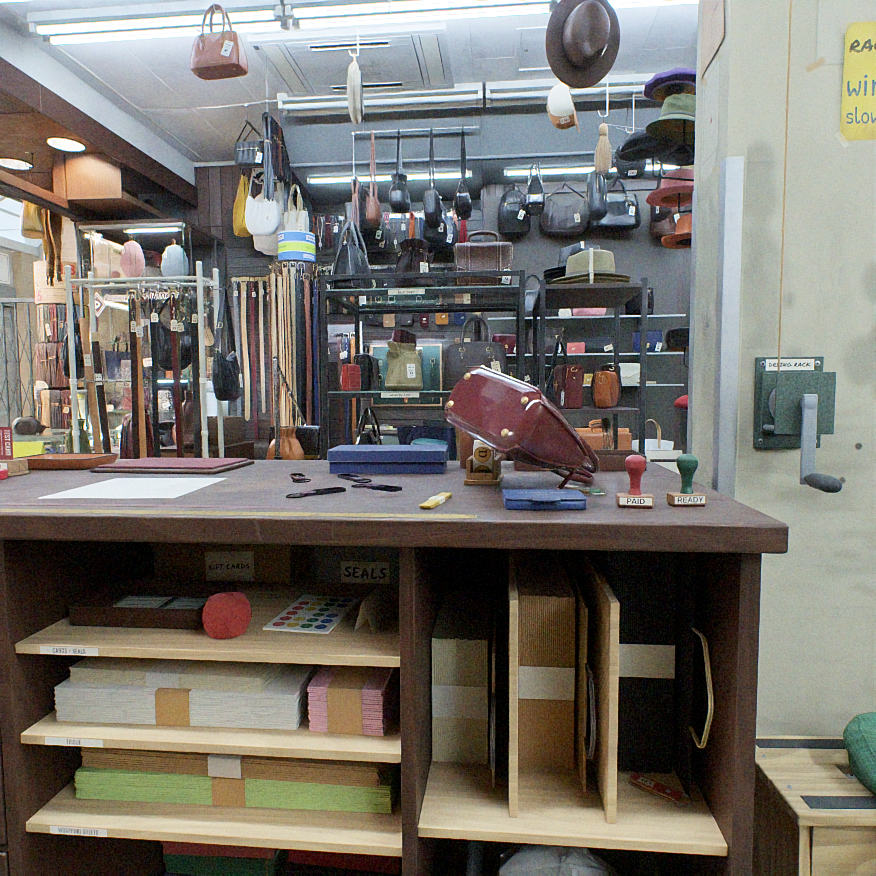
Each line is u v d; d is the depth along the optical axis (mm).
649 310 4198
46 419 4753
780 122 1136
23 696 882
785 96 1132
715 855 837
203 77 2556
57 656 950
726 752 797
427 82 3638
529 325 4556
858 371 1154
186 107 4006
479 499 895
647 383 4235
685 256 4416
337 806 905
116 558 1095
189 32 3039
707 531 728
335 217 4852
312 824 878
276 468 1279
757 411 1171
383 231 4458
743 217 1154
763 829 1070
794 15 1120
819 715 1207
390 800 901
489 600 1126
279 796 912
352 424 4949
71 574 980
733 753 773
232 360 2747
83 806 919
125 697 899
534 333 3107
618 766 944
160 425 3190
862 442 1162
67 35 3122
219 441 2832
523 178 4414
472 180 4450
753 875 1107
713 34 1214
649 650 924
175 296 2712
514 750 837
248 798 917
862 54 1109
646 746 937
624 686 934
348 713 866
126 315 5177
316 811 905
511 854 1060
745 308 1165
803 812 941
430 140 3954
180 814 901
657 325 4469
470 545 756
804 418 1083
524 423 854
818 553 1185
